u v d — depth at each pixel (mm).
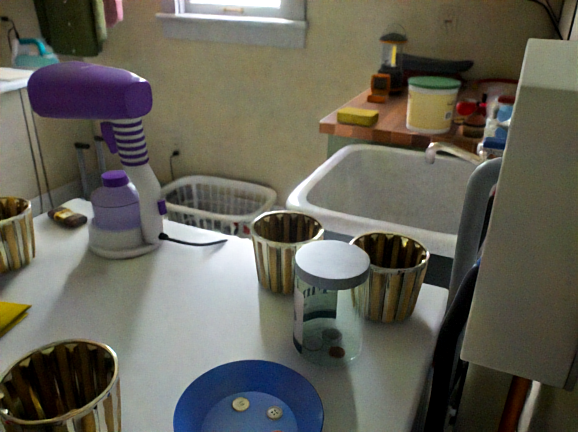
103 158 3013
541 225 372
